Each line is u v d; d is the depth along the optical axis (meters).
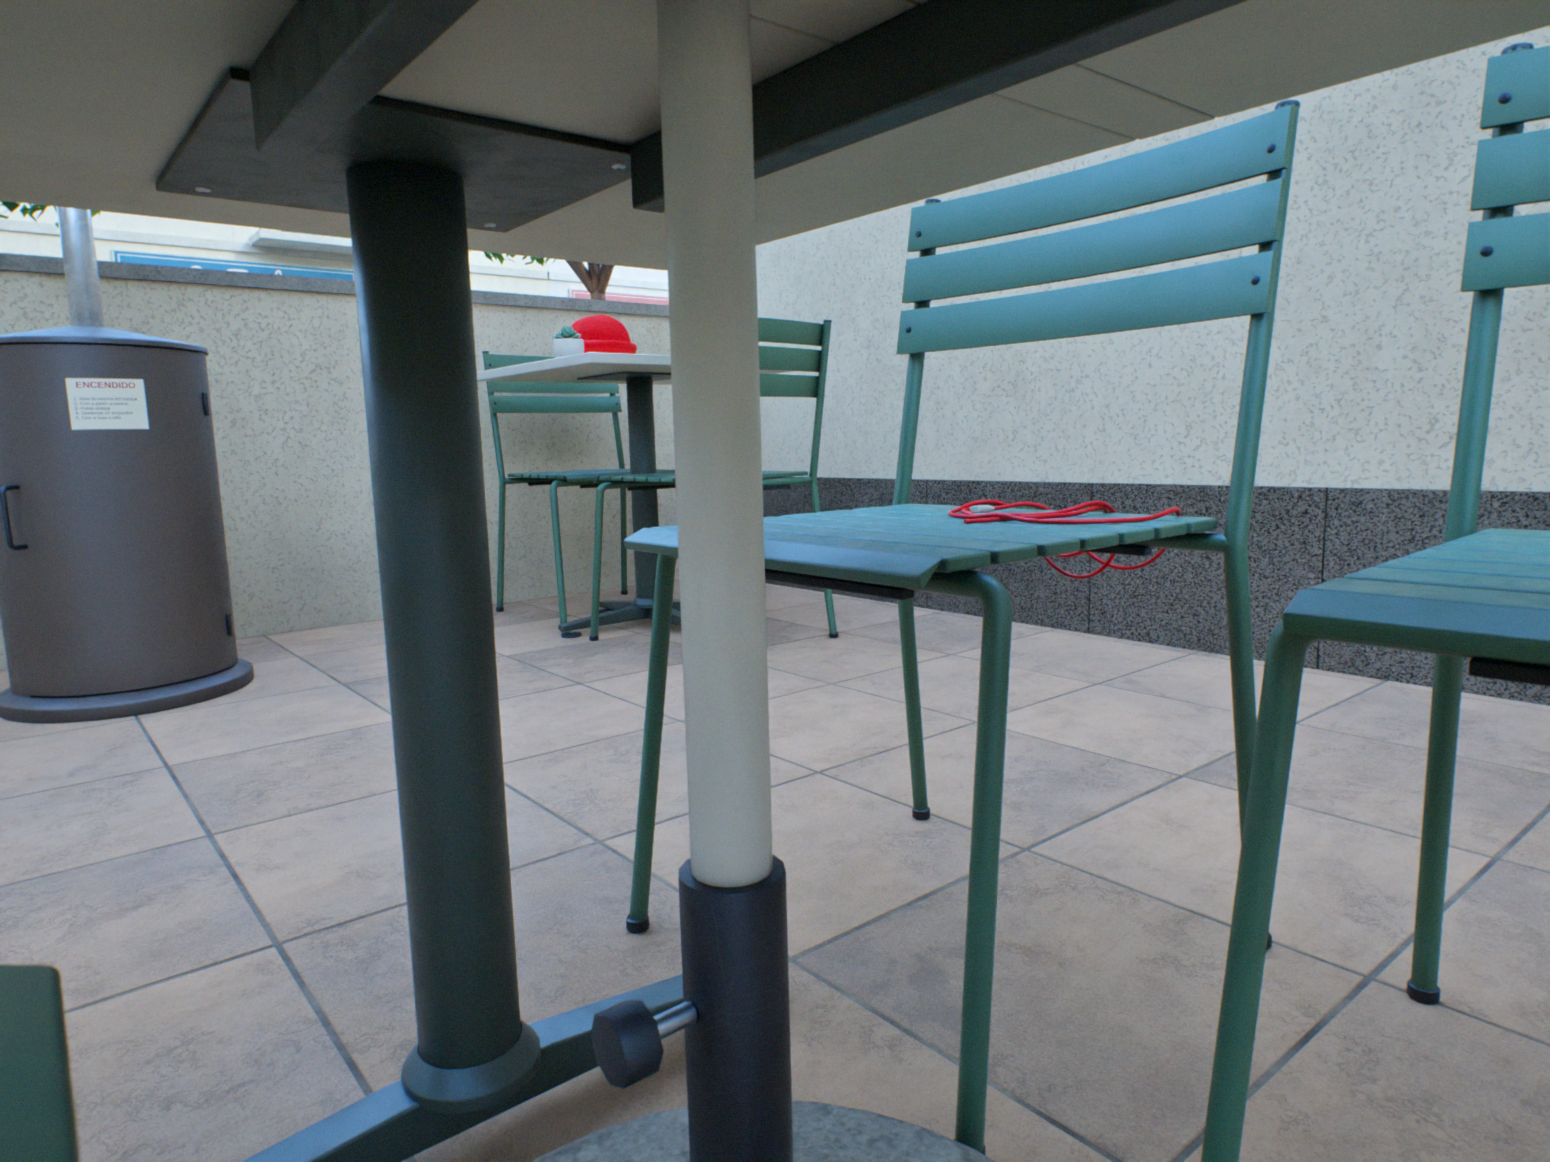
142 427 1.995
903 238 2.923
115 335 1.970
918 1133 0.667
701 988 0.430
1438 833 0.853
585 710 1.954
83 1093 0.821
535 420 3.329
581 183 0.687
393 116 0.539
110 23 0.428
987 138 0.627
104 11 0.416
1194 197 2.232
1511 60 0.772
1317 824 1.303
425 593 0.662
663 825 1.358
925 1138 0.662
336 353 2.906
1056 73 0.517
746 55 0.387
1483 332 0.785
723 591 0.406
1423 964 0.888
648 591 2.819
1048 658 2.295
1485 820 1.302
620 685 2.148
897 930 1.053
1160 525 0.875
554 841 1.313
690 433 0.400
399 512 0.655
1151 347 2.351
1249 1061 0.575
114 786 1.581
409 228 0.630
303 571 2.903
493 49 0.466
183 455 2.074
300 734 1.842
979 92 0.428
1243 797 0.967
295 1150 0.673
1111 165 1.047
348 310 2.916
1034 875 1.175
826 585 0.831
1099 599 2.523
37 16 0.420
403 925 1.094
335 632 2.864
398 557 0.660
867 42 0.454
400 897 1.162
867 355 3.092
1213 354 2.237
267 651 2.618
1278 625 0.559
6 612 1.997
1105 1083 0.798
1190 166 0.970
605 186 0.697
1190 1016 0.886
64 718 1.963
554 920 1.095
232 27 0.435
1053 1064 0.824
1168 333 2.314
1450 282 1.869
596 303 3.418
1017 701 1.935
